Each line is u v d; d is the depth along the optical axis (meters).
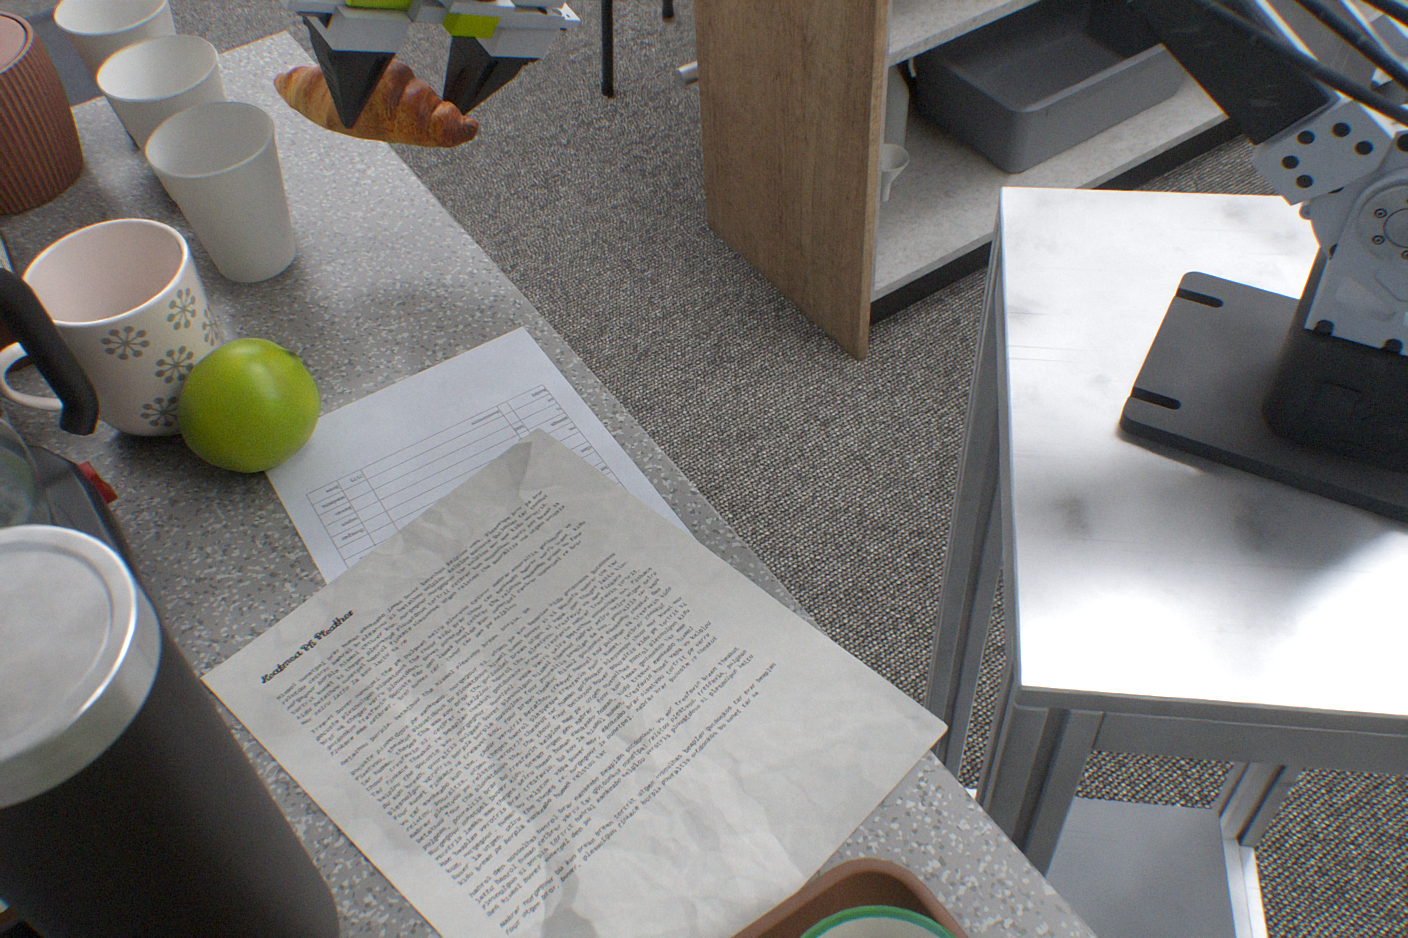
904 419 1.946
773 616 0.630
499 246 2.256
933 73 2.148
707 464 1.907
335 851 0.562
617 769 0.581
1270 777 1.252
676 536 0.663
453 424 0.723
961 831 0.554
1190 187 2.269
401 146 2.464
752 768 0.578
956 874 0.542
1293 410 0.644
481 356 0.758
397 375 0.752
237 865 0.383
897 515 1.828
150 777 0.334
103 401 0.689
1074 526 0.640
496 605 0.641
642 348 2.073
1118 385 0.700
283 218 0.798
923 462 1.889
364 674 0.619
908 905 0.518
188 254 0.675
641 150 2.418
